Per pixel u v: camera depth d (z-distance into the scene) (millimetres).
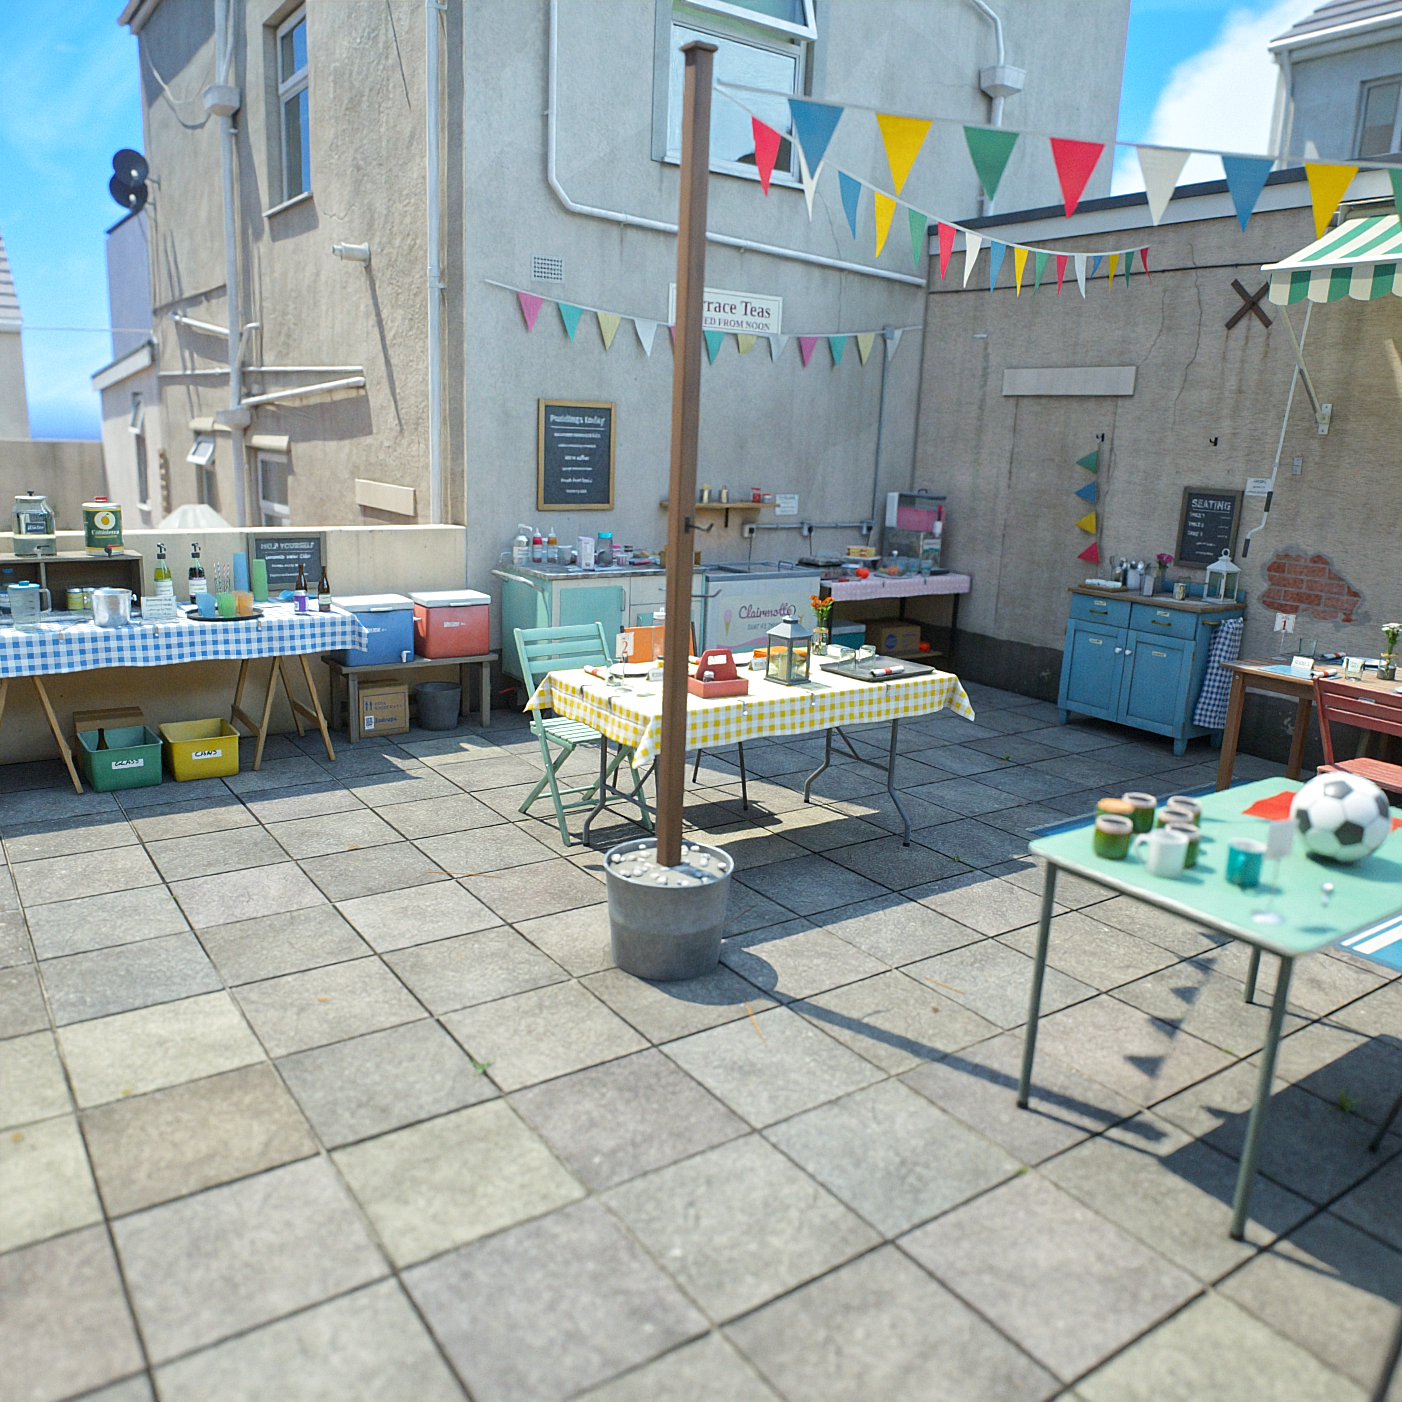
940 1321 2240
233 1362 2072
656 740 3927
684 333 3264
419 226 6706
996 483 7893
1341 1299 2332
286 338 9105
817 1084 3052
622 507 7161
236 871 4311
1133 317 6899
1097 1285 2351
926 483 8427
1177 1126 2927
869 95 7560
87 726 5401
